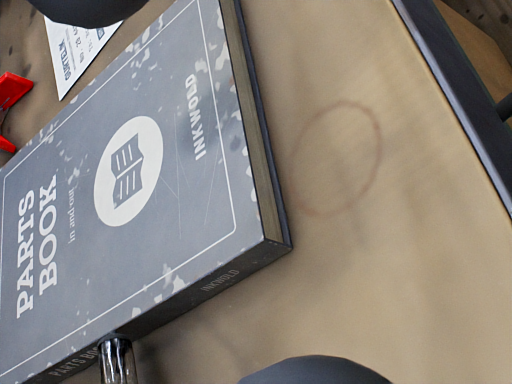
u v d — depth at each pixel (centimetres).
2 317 46.5
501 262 24.5
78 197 44.7
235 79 37.5
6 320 46.0
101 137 45.3
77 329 39.5
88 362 40.1
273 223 33.1
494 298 24.2
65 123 49.7
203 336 34.5
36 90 59.8
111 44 52.8
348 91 33.5
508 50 104.5
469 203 26.5
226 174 35.0
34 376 41.2
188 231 35.6
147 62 44.4
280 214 33.6
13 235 49.5
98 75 48.6
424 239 27.4
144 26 50.1
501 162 27.1
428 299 26.2
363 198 30.5
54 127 50.7
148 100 42.8
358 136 32.0
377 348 27.0
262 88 38.3
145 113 42.5
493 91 87.8
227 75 37.9
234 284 34.4
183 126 39.2
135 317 36.1
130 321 36.4
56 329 41.1
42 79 59.7
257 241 31.7
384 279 28.1
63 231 44.6
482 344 23.8
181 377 34.6
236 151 35.1
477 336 24.1
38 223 47.4
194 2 42.9
